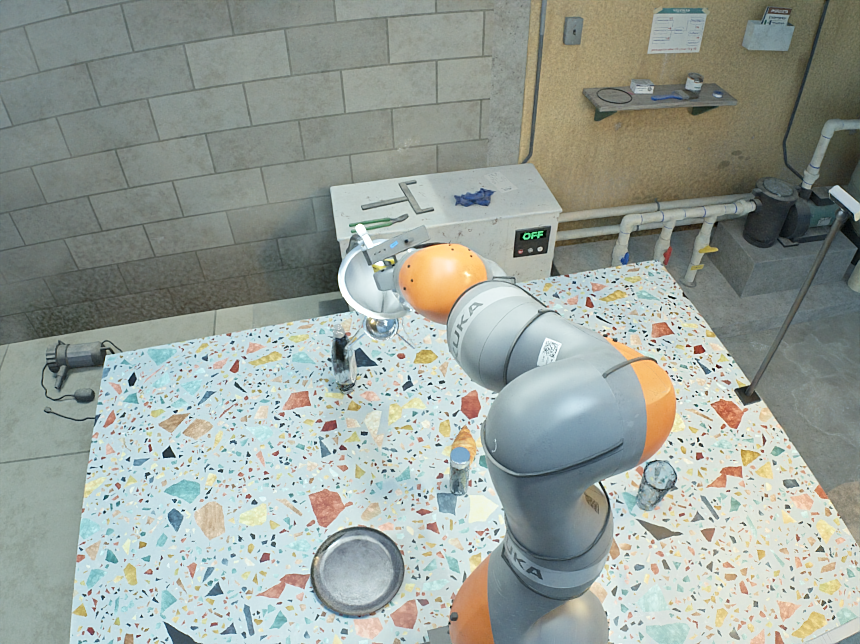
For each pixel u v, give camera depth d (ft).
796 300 4.534
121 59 7.005
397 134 8.636
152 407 5.477
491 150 9.131
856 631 3.816
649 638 3.942
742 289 9.649
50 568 6.900
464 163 9.204
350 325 6.200
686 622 4.003
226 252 9.463
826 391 8.700
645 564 4.342
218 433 5.270
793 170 9.791
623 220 8.807
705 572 4.263
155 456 5.093
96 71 7.024
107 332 9.908
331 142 8.514
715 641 3.885
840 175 10.869
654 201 10.473
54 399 8.822
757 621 3.957
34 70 6.781
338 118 8.274
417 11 7.417
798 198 9.074
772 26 8.131
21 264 8.722
